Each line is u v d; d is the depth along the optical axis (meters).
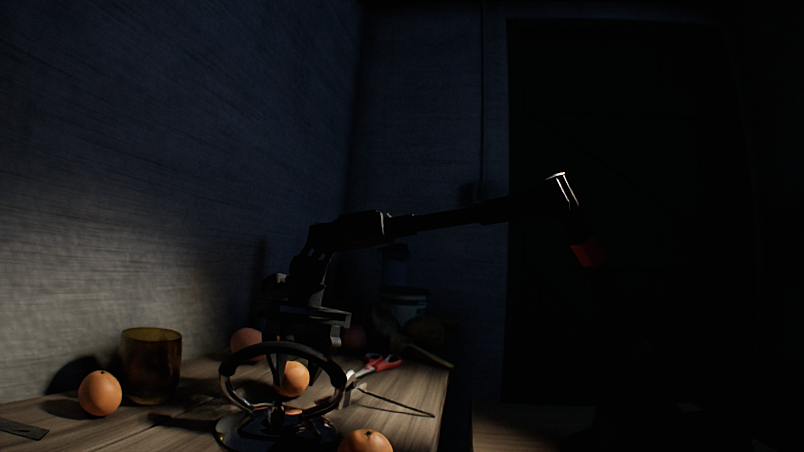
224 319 0.712
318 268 0.531
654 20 1.313
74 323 0.396
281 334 0.464
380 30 1.553
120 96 0.471
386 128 1.448
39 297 0.352
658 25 1.307
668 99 1.290
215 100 0.678
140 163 0.513
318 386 0.548
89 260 0.427
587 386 1.165
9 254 0.319
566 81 1.415
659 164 1.272
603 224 1.275
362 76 1.521
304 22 1.026
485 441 0.524
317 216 1.164
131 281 0.495
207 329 0.660
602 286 0.478
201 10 0.620
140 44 0.497
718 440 0.380
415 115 1.434
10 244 0.321
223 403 0.437
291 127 0.982
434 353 0.808
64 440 0.258
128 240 0.492
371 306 1.311
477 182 1.287
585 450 0.463
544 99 1.397
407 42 1.513
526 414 0.632
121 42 0.463
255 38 0.796
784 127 0.976
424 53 1.485
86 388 0.317
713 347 1.087
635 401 0.438
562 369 1.197
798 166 0.909
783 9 0.910
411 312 0.939
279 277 0.573
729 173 1.195
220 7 0.670
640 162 1.289
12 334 0.311
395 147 1.423
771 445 0.804
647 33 1.337
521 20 1.434
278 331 0.469
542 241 1.288
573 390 1.172
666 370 1.113
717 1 1.163
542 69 1.448
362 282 1.337
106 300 0.449
